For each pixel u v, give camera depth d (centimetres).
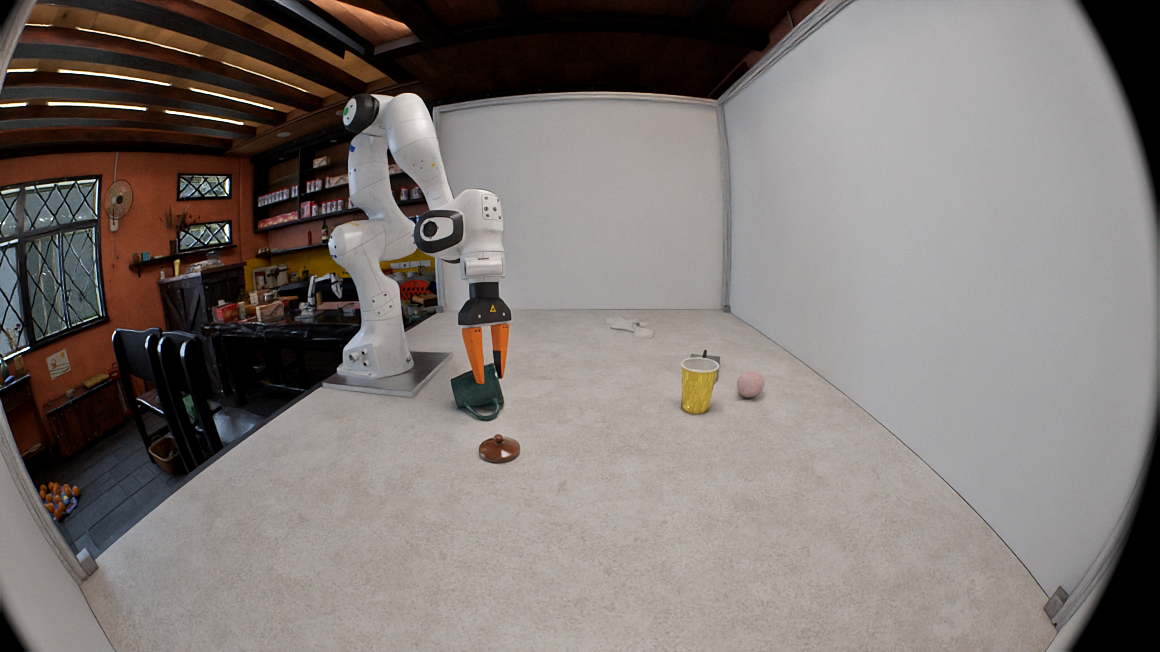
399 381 84.6
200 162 257.4
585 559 35.9
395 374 88.4
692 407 68.1
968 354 28.3
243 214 347.1
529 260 161.0
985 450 21.1
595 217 153.9
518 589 31.6
